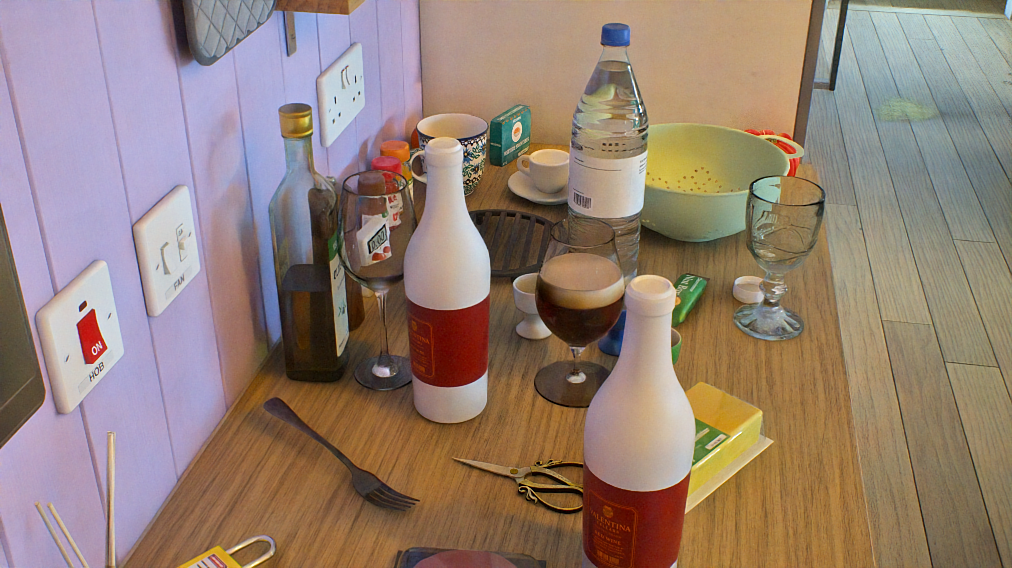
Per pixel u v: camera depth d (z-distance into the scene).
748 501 0.980
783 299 1.297
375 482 0.994
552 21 1.626
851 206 3.637
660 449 0.770
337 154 1.347
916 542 2.228
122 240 0.855
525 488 0.988
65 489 0.809
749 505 0.975
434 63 1.693
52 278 0.768
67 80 0.760
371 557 0.915
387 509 0.967
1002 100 4.561
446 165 0.961
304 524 0.950
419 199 1.536
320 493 0.986
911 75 4.838
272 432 1.064
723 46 1.595
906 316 3.016
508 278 1.337
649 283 0.753
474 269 0.999
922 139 4.169
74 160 0.778
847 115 4.390
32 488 0.766
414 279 1.004
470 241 0.997
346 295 1.203
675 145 1.534
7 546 0.745
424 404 1.073
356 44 1.359
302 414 1.090
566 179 1.526
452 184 0.973
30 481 0.763
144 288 0.895
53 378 0.772
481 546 0.927
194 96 0.953
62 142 0.761
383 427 1.072
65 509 0.812
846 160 3.982
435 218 0.986
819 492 0.991
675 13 1.586
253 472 1.011
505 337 1.219
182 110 0.938
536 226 1.463
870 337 2.918
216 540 0.931
